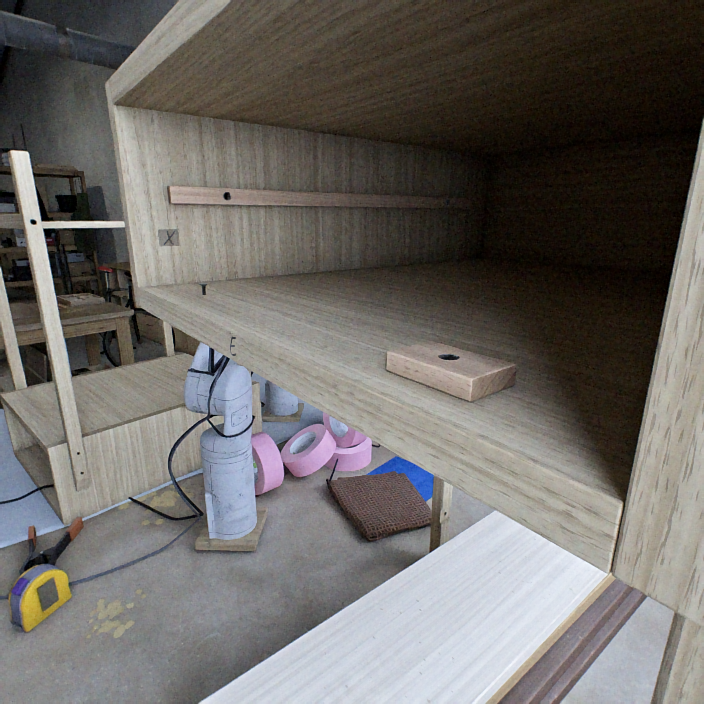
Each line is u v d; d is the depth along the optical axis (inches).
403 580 19.31
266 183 16.98
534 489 4.25
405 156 20.85
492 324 9.76
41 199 248.29
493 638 16.64
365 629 17.01
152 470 40.21
